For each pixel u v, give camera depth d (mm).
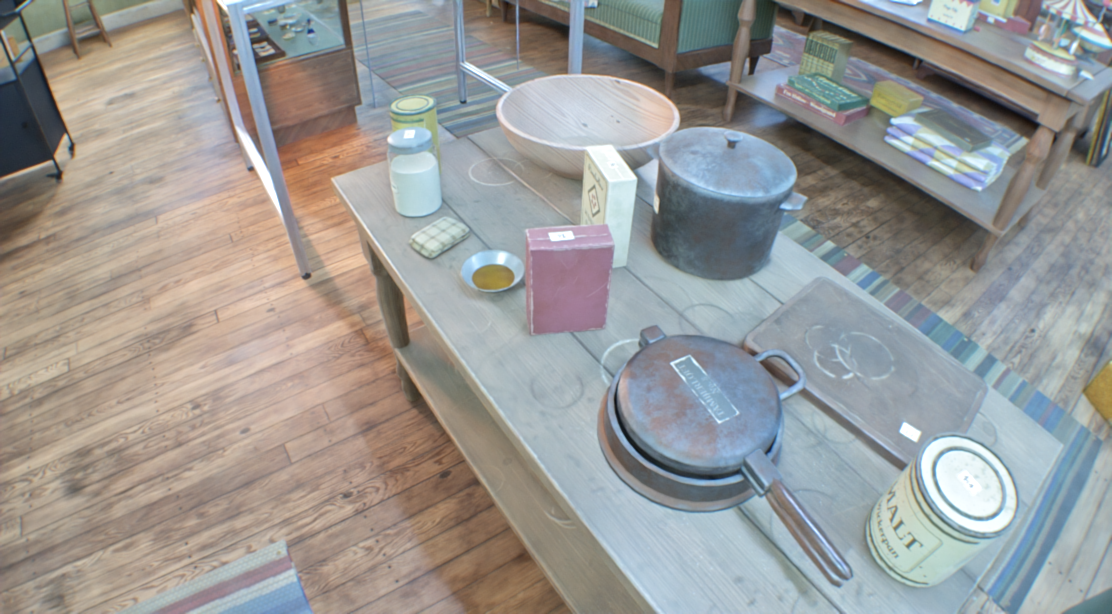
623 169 780
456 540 1173
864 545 536
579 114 1156
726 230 776
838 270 1843
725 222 767
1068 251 1993
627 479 596
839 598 496
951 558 446
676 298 815
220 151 2444
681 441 556
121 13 4405
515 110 1089
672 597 507
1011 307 1725
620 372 660
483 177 1048
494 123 2575
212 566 1088
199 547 1117
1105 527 1102
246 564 1095
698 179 754
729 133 783
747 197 735
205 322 1632
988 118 3006
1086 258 1962
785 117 2743
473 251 887
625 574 527
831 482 595
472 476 1290
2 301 1684
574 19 1804
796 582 512
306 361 1531
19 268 1824
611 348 744
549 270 688
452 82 2946
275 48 2342
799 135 2598
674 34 2511
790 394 644
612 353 738
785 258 888
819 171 2347
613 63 3198
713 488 555
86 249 1907
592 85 1147
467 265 831
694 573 525
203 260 1853
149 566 1069
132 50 3820
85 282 1765
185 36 3957
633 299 813
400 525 1193
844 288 809
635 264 869
